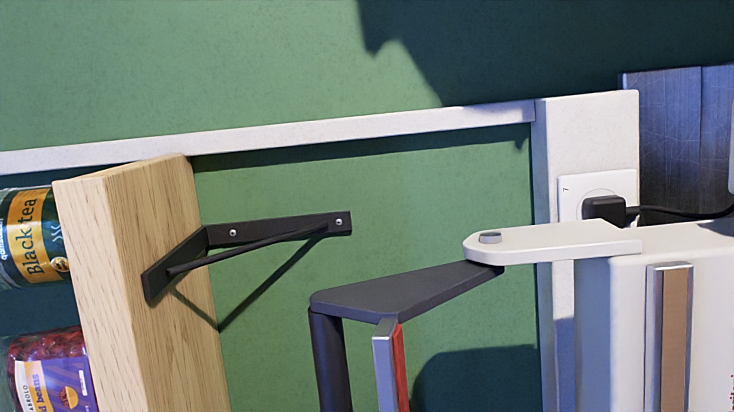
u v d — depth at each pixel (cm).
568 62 64.1
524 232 46.4
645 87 62.7
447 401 71.6
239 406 70.7
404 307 37.3
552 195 60.6
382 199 66.3
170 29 61.9
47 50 61.9
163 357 49.9
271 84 63.4
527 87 64.4
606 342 44.0
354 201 66.3
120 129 63.8
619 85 63.6
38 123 63.4
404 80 63.8
